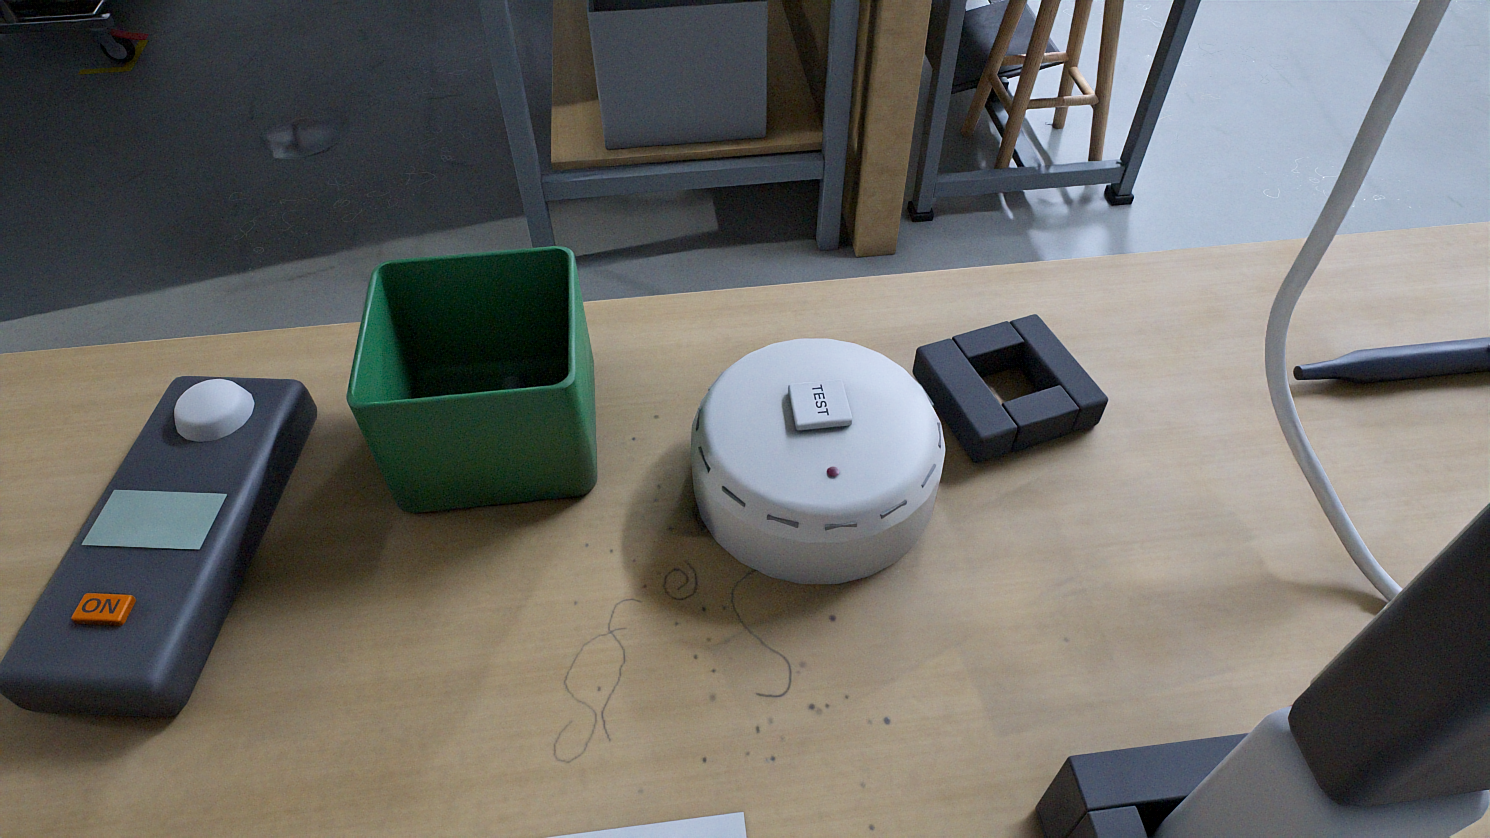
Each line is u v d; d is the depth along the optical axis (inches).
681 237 76.58
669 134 68.65
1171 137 85.32
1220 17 99.81
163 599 13.62
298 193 80.88
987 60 80.01
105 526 14.43
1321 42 96.22
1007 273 19.66
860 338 18.44
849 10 60.63
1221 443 16.65
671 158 69.03
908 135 66.81
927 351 17.16
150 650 13.09
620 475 16.30
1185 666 13.91
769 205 79.25
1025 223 77.40
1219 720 13.37
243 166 83.54
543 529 15.58
